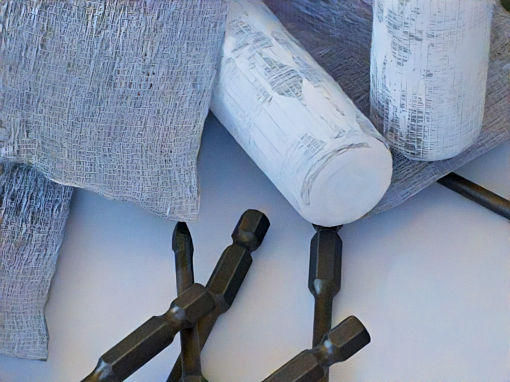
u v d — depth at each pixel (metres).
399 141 0.341
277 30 0.347
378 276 0.337
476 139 0.352
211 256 0.341
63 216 0.344
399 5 0.315
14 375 0.317
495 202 0.347
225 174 0.360
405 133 0.338
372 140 0.324
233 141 0.368
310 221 0.332
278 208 0.352
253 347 0.323
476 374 0.318
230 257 0.331
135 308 0.330
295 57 0.339
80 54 0.339
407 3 0.314
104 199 0.354
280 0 0.382
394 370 0.318
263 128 0.332
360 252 0.342
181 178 0.335
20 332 0.317
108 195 0.331
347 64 0.372
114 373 0.303
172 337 0.309
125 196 0.332
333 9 0.371
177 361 0.315
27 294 0.325
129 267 0.339
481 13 0.318
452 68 0.324
